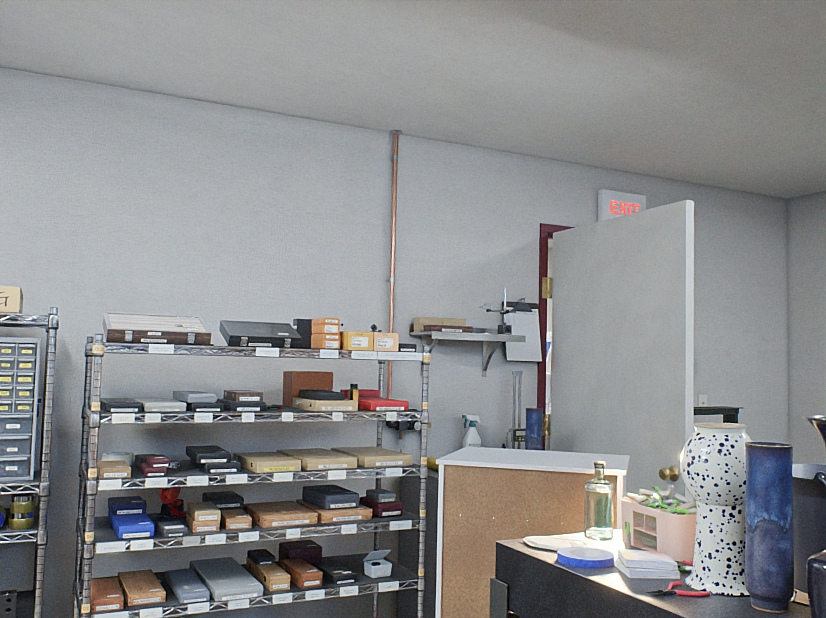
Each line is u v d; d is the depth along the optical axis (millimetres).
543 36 2679
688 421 3265
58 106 3179
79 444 3157
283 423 3536
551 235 4304
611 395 3705
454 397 3934
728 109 3379
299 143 3630
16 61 3025
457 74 3049
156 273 3320
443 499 2629
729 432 1543
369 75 3082
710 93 3190
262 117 3557
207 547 3363
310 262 3628
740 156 4112
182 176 3386
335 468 2886
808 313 4915
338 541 3627
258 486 3473
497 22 2578
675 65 2905
